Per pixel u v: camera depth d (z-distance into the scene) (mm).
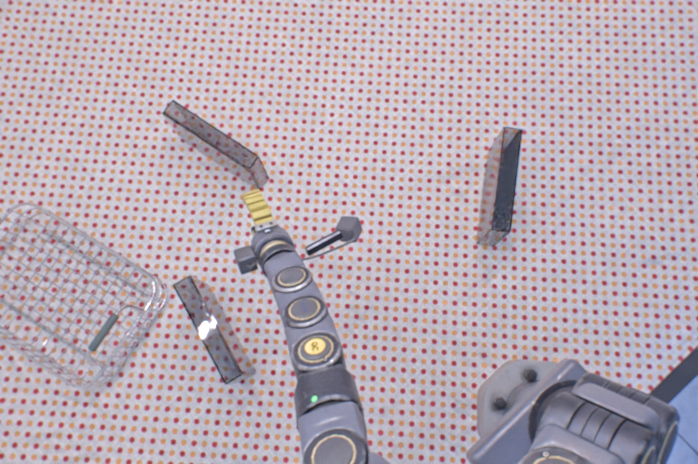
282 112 985
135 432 875
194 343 902
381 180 957
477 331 901
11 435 877
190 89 995
